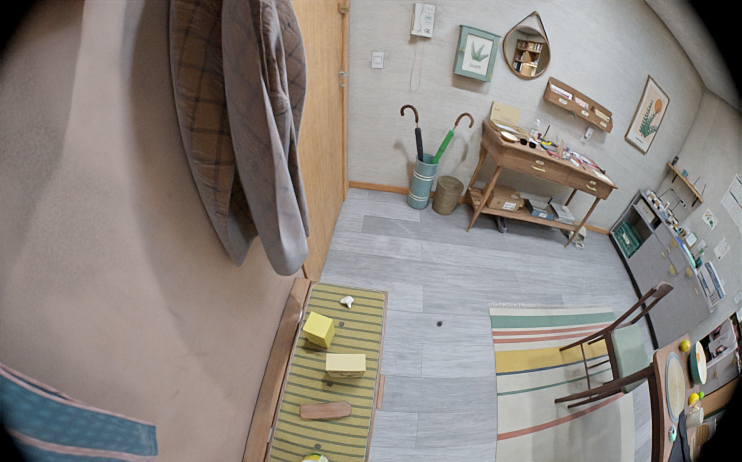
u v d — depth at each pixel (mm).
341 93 1217
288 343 712
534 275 1431
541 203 1613
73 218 108
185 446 230
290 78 370
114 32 77
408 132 1571
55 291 81
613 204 1507
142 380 188
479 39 923
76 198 109
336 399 573
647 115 717
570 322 1137
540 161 1126
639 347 519
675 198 833
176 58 163
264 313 640
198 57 178
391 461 709
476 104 1304
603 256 1569
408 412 881
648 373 288
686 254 589
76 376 82
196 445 261
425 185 1670
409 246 1590
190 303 322
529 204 1598
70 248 105
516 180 1675
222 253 416
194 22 145
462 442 748
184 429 245
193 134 233
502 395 890
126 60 115
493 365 1018
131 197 190
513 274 1439
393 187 1956
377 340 714
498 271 1458
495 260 1525
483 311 1253
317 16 590
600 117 957
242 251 436
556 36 742
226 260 433
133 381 171
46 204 70
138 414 158
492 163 1617
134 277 203
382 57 1180
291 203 401
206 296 369
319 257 1311
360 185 1991
